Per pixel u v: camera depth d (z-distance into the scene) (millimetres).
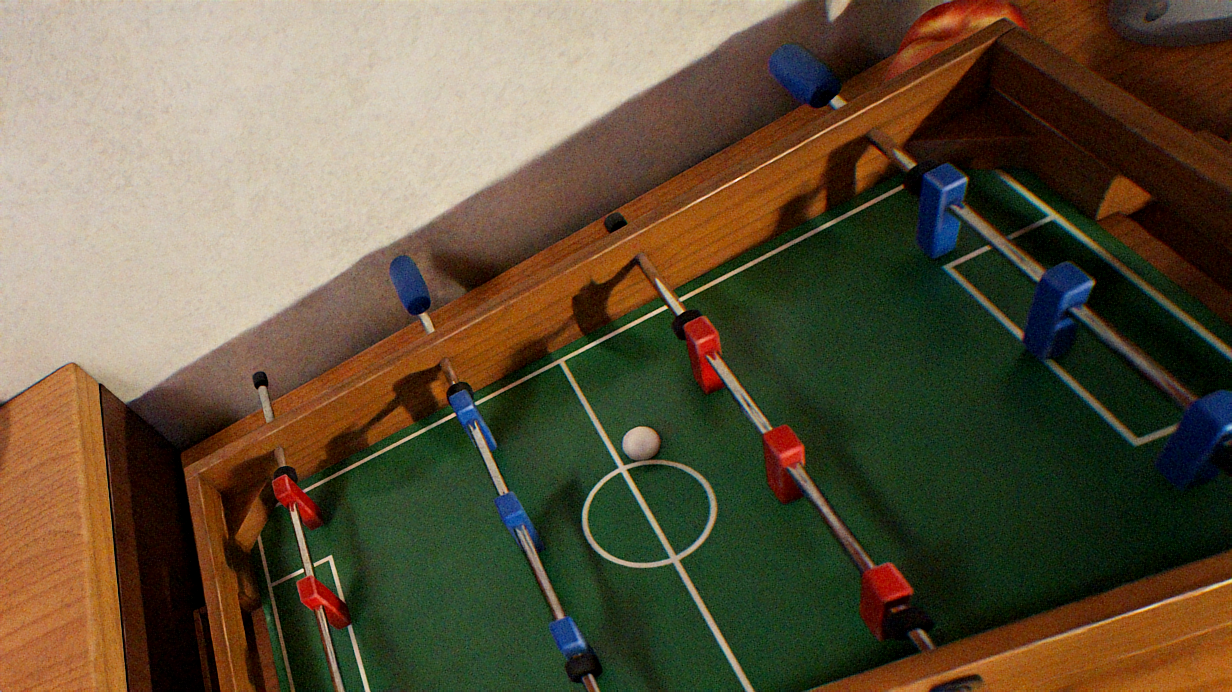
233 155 724
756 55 731
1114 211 552
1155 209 560
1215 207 468
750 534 586
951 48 577
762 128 769
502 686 631
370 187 772
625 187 819
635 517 634
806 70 646
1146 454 490
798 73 650
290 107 698
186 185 739
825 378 605
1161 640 444
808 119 747
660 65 723
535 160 778
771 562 571
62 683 672
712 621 574
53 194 725
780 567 567
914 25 654
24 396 891
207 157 721
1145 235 540
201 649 766
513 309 689
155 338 872
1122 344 469
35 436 847
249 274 827
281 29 647
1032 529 503
